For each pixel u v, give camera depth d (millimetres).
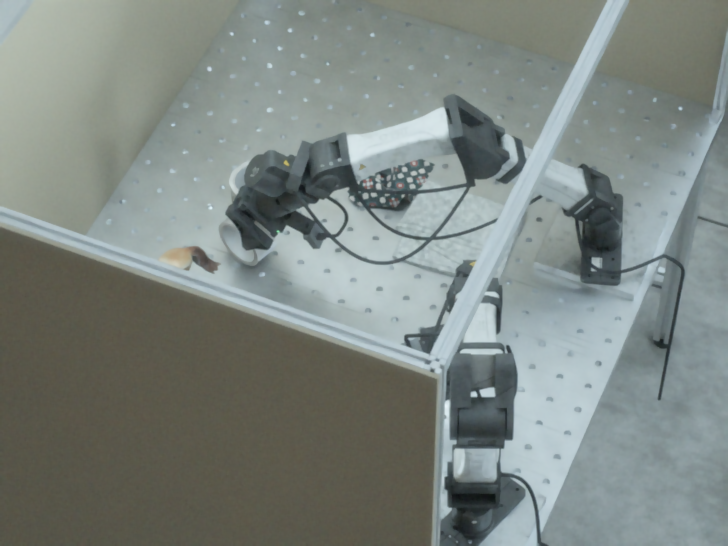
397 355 2129
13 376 2488
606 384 3431
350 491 2362
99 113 3512
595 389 3419
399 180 3697
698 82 3770
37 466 2649
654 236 3593
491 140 3330
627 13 3711
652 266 3576
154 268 2206
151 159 3733
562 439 3359
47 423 2546
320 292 3546
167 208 3662
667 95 3820
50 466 2634
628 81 3842
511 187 3687
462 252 3582
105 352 2351
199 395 2337
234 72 3863
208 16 3850
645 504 4110
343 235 3622
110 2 3408
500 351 2914
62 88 3338
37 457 2629
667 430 4217
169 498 2564
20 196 3317
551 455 3341
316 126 3785
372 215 3421
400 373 2131
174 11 3684
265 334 2181
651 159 3725
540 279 3560
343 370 2172
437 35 3918
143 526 2655
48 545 2822
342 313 3518
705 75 3749
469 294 2182
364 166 3319
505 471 3323
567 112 2333
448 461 3313
